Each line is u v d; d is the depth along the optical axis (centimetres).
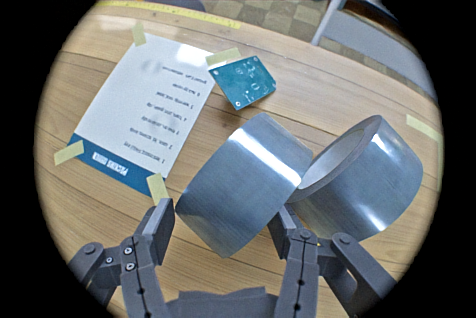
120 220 19.3
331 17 83.3
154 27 26.2
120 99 22.9
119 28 26.0
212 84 23.8
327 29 90.9
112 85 23.3
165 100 23.0
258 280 18.5
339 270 7.8
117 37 25.6
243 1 148.1
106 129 21.8
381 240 19.8
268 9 146.6
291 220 9.7
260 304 5.4
